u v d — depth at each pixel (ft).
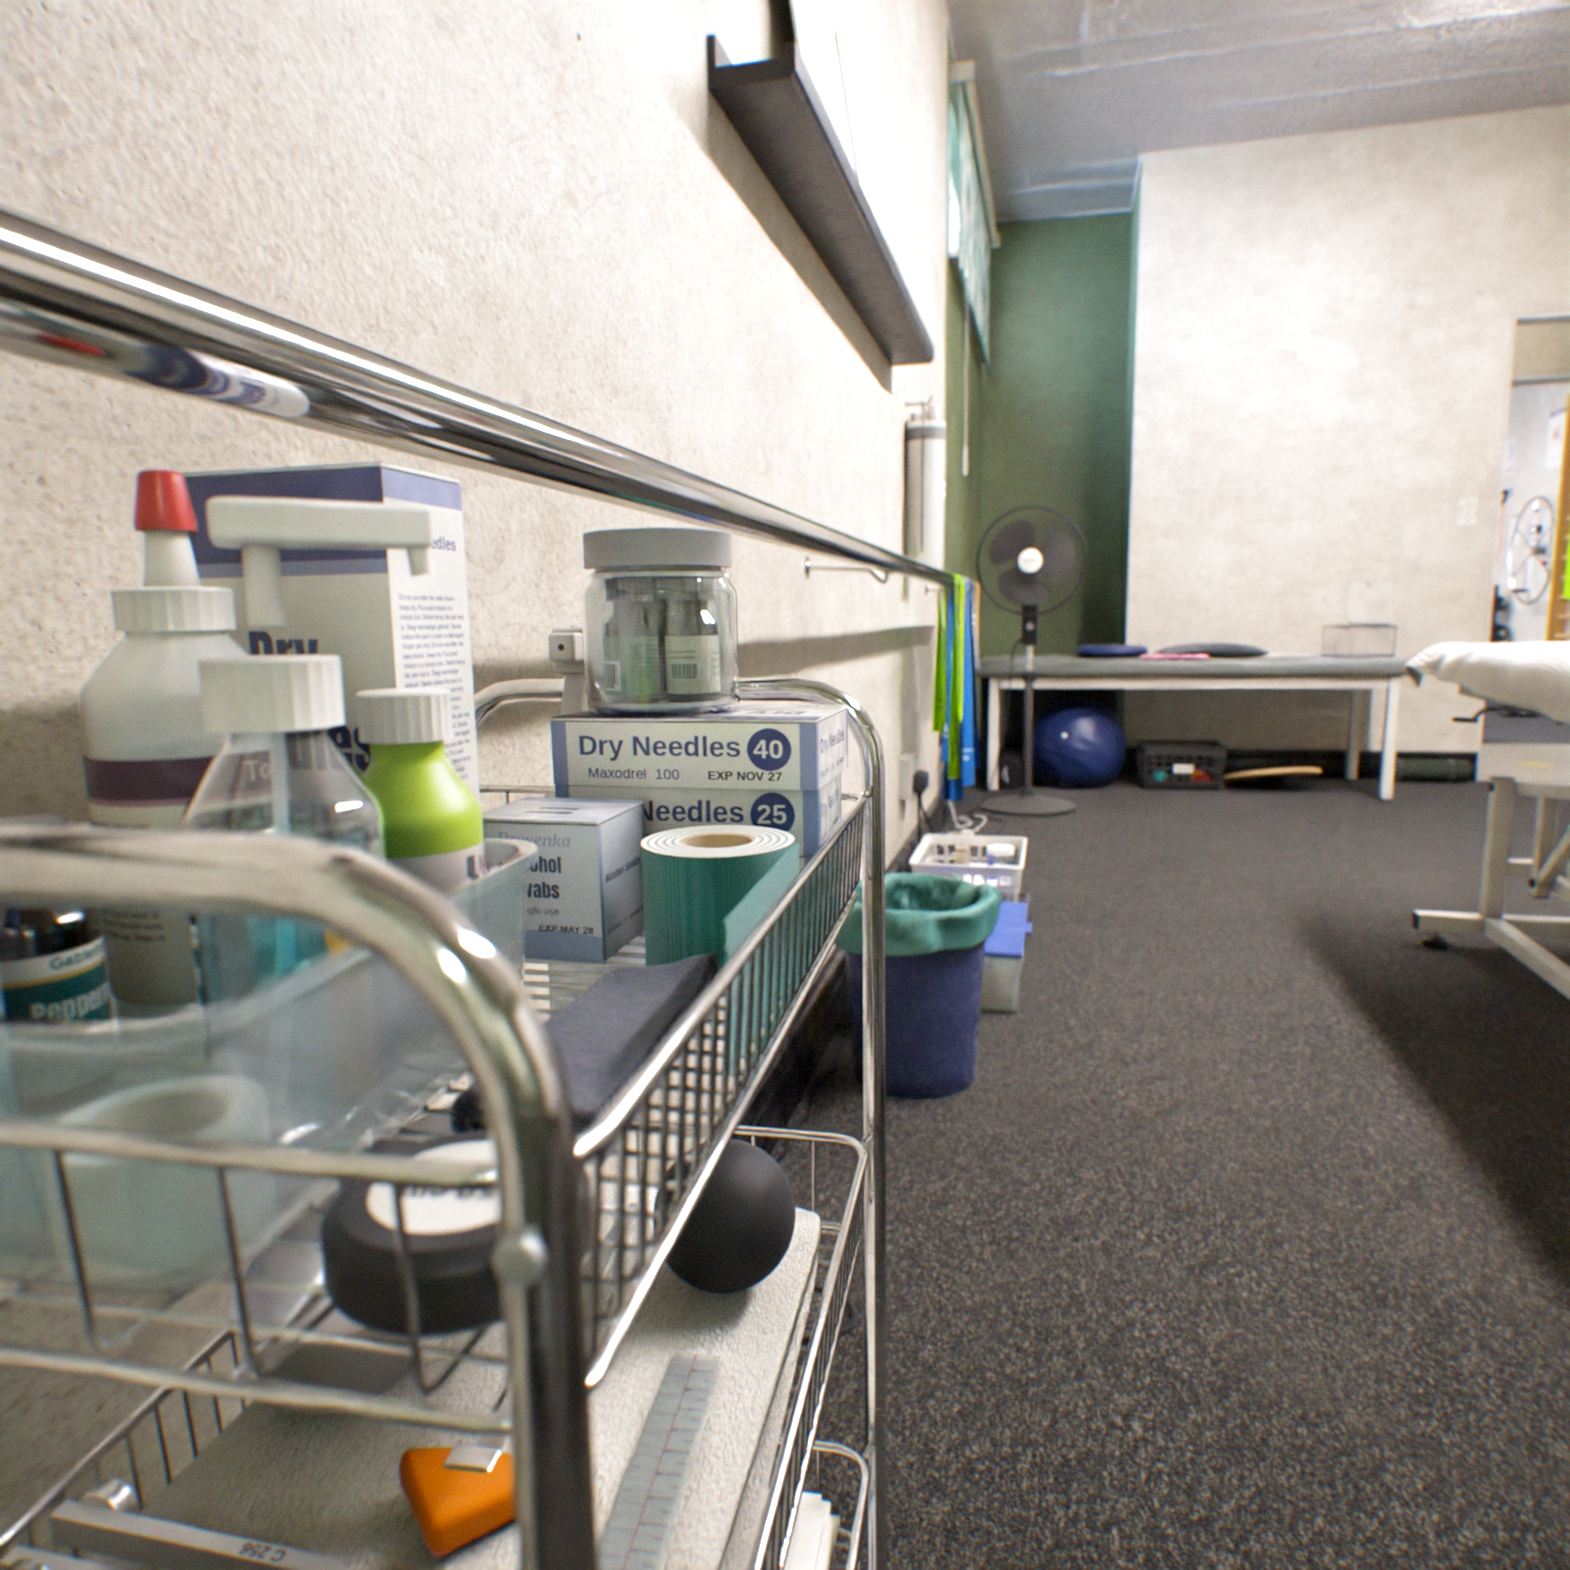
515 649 2.759
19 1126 0.623
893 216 8.692
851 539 4.522
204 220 1.731
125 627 1.038
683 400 3.947
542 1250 0.496
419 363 2.319
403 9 2.236
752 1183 1.457
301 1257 1.501
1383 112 14.611
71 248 0.941
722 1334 1.429
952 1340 3.806
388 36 2.189
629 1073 0.941
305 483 1.184
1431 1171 4.899
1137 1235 4.431
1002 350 18.729
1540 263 14.817
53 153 1.470
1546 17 12.305
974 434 17.427
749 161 4.704
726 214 4.401
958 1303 4.010
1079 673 14.955
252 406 1.205
